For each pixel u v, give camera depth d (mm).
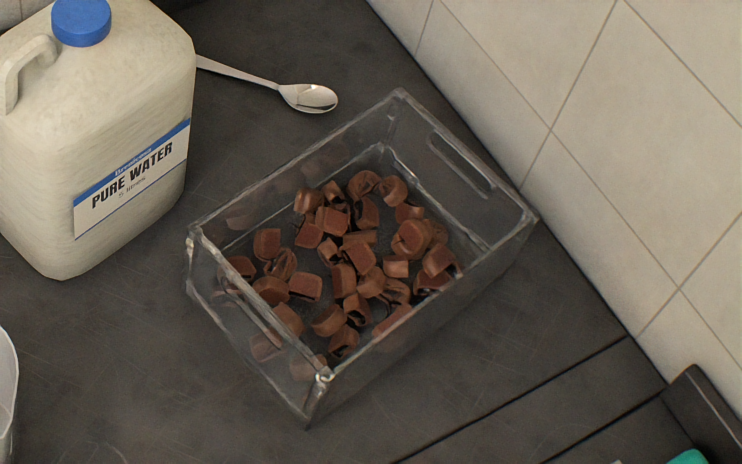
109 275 1122
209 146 1210
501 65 1128
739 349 921
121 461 1008
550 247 1121
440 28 1211
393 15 1294
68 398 1046
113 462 1007
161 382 1052
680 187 933
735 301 908
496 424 1012
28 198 1019
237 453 1008
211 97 1248
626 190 1005
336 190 1131
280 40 1294
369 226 1124
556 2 1010
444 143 1202
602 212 1051
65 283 1118
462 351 1058
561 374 1039
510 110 1141
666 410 1009
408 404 1029
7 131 962
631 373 1034
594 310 1076
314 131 1217
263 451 1008
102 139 960
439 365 1050
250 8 1324
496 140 1184
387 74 1260
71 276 1117
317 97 1235
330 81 1256
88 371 1061
